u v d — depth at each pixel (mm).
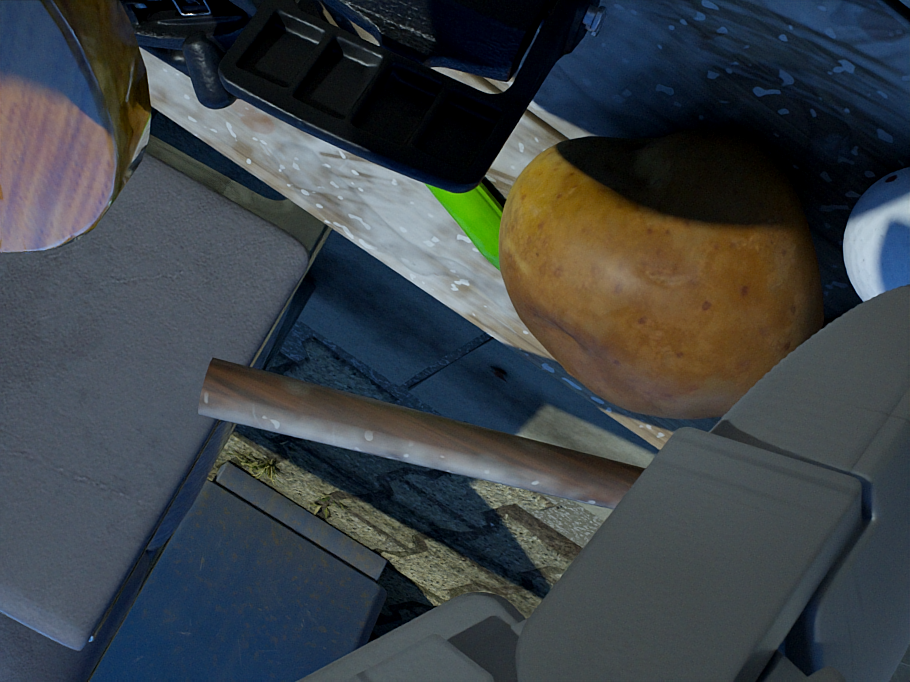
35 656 2117
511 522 2816
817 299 502
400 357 2529
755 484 127
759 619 117
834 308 566
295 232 1729
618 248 484
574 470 564
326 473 2966
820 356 139
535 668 117
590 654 117
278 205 1737
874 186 482
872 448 128
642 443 2433
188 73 585
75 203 258
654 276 483
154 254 1667
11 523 1546
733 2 473
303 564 3091
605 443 2483
